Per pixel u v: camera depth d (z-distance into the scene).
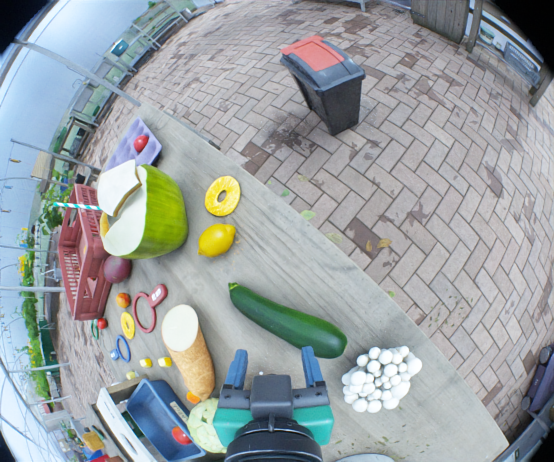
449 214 0.846
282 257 0.319
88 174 1.616
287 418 0.098
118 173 0.237
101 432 0.712
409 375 0.187
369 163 1.036
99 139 2.761
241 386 0.154
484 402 0.564
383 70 1.001
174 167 0.434
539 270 0.501
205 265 0.372
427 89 0.876
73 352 2.745
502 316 0.635
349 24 1.106
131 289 0.463
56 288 2.035
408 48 0.905
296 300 0.305
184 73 1.854
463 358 0.724
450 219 0.843
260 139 1.311
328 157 1.128
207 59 1.726
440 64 0.799
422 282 0.888
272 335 0.314
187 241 0.394
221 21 1.864
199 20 2.207
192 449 0.329
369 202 1.027
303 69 0.696
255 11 1.619
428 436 0.187
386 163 0.999
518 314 0.570
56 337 3.651
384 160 1.004
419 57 0.871
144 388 0.372
